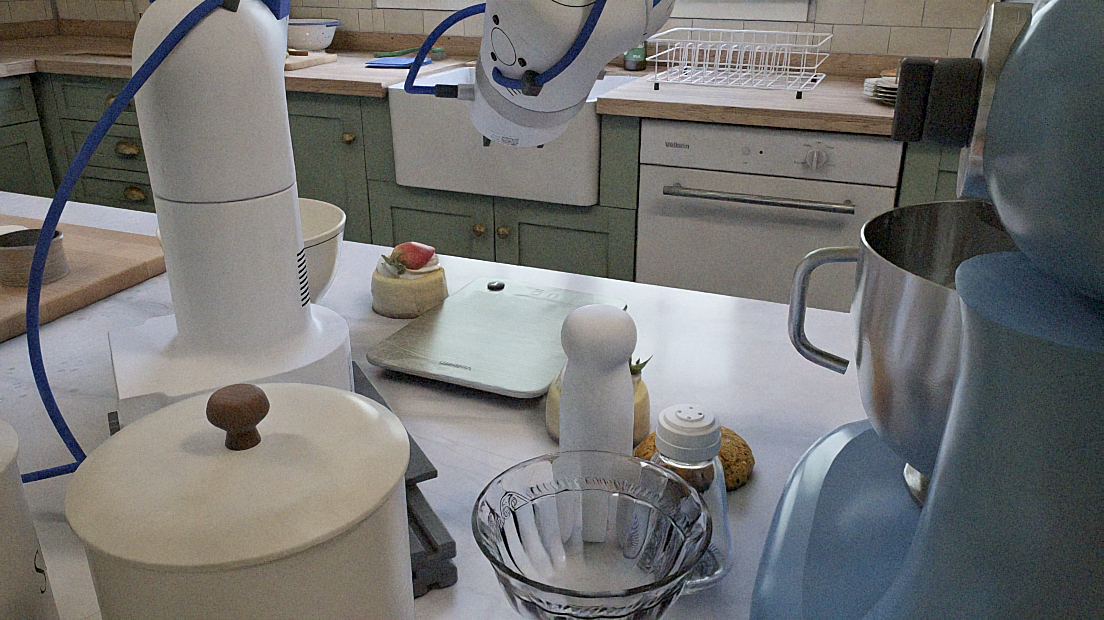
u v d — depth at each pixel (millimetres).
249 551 285
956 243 569
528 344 766
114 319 860
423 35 2889
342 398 369
